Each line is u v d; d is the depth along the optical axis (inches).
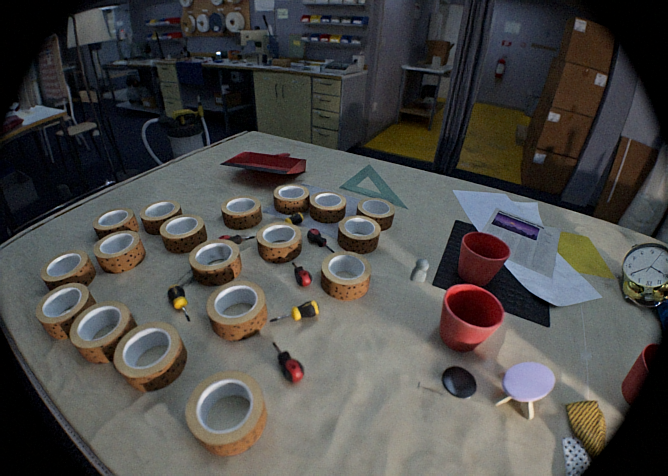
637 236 36.00
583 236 35.30
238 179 43.50
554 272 29.42
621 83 84.18
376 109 147.81
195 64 139.14
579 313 25.08
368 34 119.54
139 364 19.85
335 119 121.13
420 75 208.66
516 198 42.52
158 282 26.37
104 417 16.57
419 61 180.26
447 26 232.95
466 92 109.12
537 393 17.02
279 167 46.63
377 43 128.12
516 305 25.64
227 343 21.81
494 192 43.65
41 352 19.45
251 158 47.81
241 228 33.26
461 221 36.44
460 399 18.99
